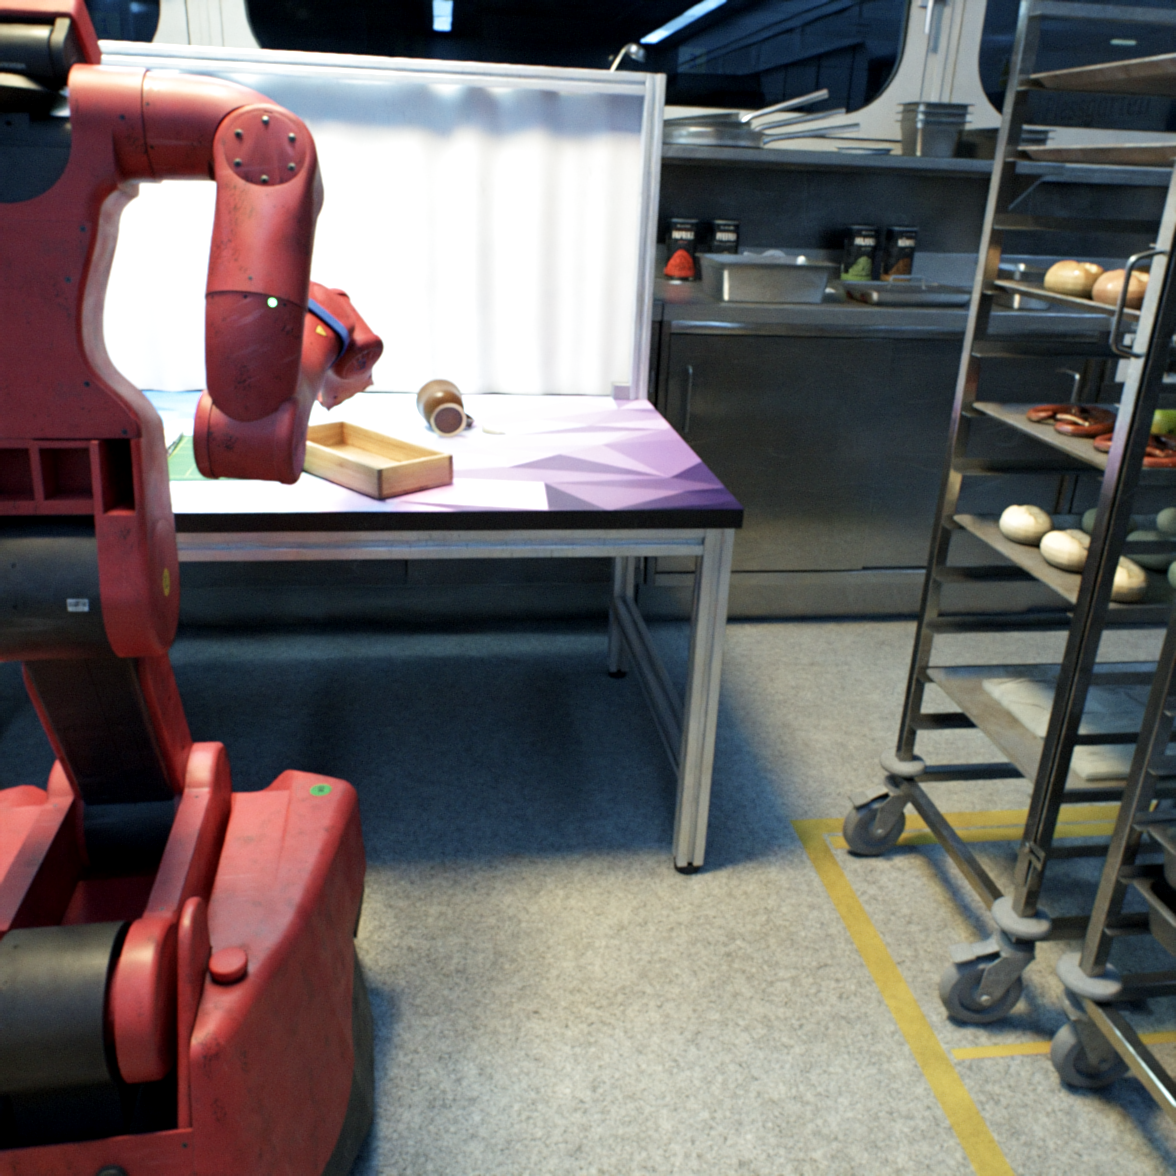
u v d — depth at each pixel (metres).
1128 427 1.261
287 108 2.140
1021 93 1.517
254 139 0.969
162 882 1.159
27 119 0.966
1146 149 1.267
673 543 1.680
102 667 1.131
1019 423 1.547
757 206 3.182
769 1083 1.486
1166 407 1.284
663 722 2.009
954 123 2.936
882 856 1.998
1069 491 2.911
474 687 2.575
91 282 1.004
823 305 2.680
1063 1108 1.467
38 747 2.237
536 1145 1.377
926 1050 1.554
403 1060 1.498
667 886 1.887
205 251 2.211
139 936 1.044
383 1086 1.455
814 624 3.026
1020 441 2.863
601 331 2.394
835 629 2.998
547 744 2.335
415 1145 1.369
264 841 1.344
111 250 1.040
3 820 1.363
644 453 1.957
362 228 2.250
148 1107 1.111
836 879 1.925
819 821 2.097
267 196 0.961
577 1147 1.376
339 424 1.872
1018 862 1.516
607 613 2.990
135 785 1.288
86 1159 1.016
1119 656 2.904
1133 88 1.443
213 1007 1.079
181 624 2.830
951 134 2.951
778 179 3.162
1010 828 2.101
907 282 2.928
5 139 0.967
